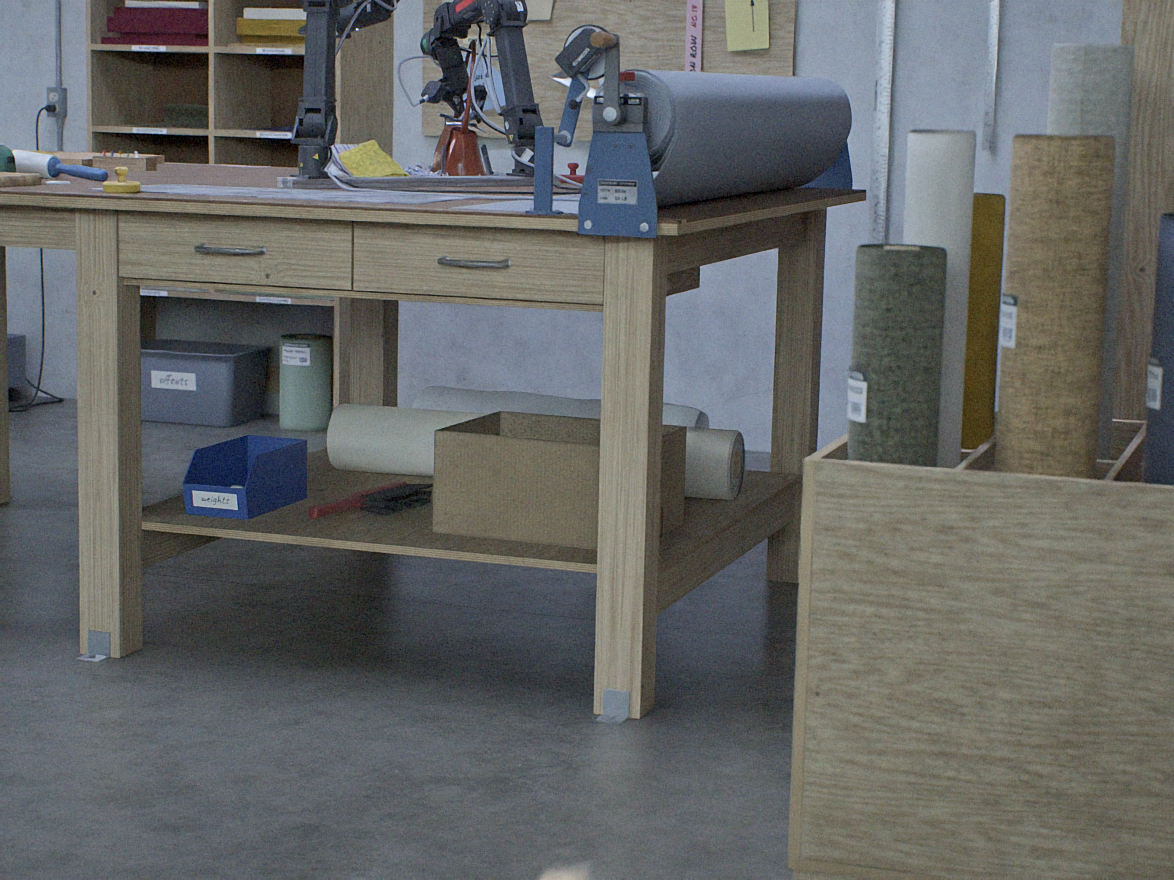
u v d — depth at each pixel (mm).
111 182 4266
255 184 4736
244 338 7647
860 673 3137
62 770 3688
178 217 4231
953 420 3331
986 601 3065
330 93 4650
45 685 4196
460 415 4978
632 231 3837
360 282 4129
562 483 4289
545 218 3895
